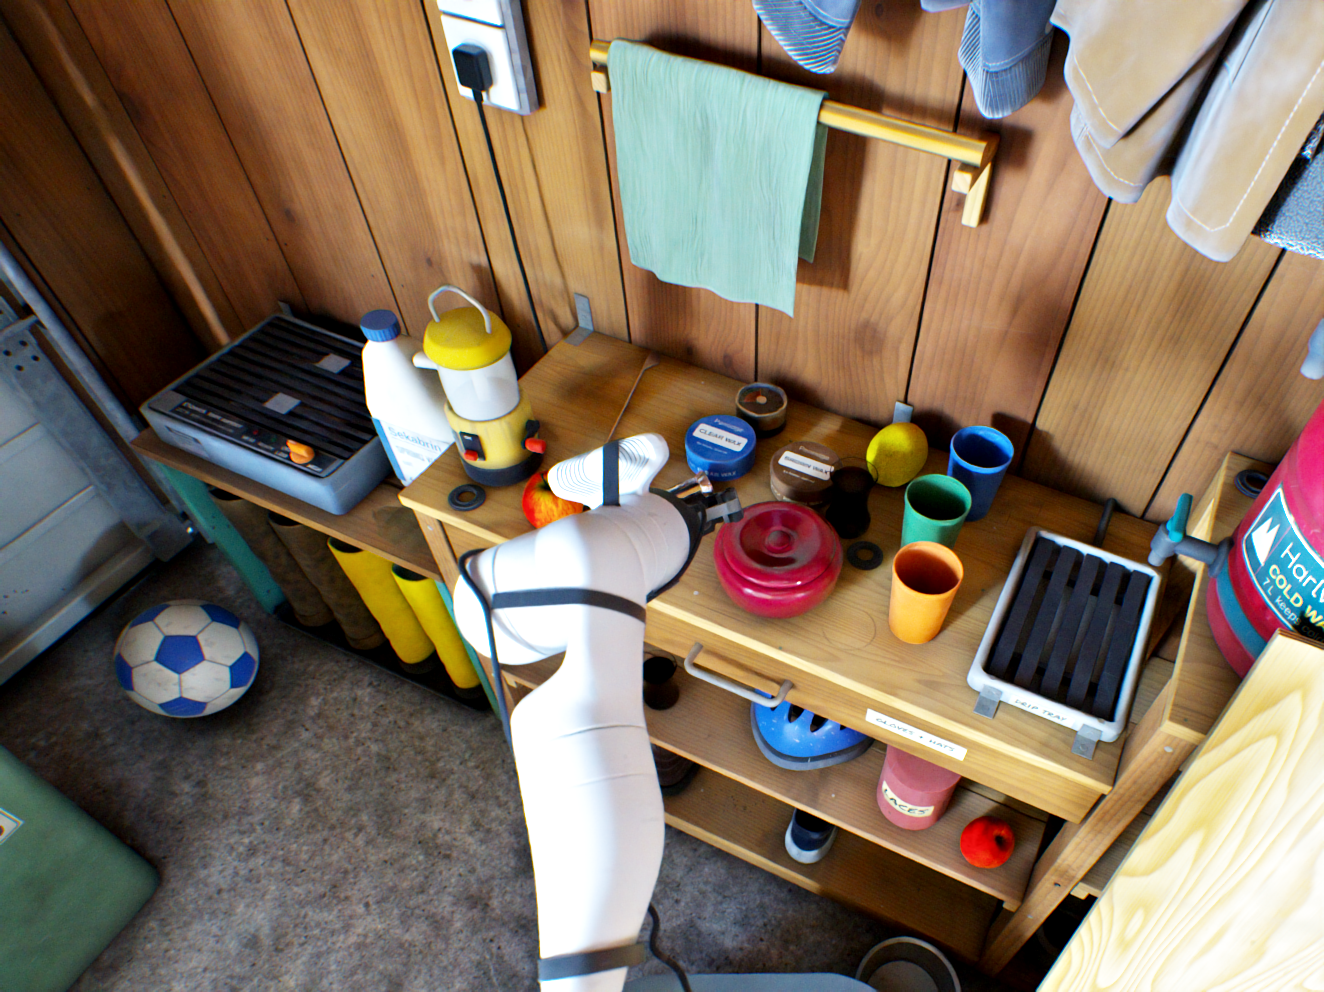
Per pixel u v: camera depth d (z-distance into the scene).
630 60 0.869
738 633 0.985
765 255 0.973
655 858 0.447
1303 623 0.717
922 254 0.987
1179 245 0.864
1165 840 0.842
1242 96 0.637
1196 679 0.810
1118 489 1.109
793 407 1.218
